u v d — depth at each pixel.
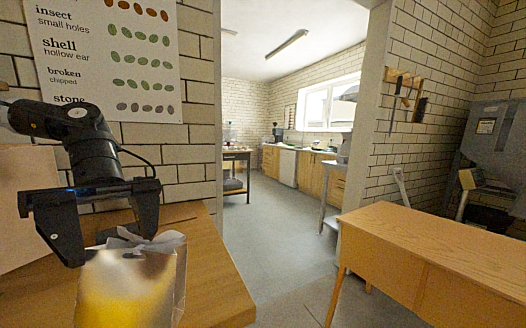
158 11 0.658
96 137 0.270
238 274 0.423
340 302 1.332
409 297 0.775
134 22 0.636
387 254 0.832
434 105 1.636
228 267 0.444
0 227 0.395
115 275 0.216
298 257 1.801
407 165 1.647
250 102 5.596
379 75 1.252
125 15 0.622
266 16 2.395
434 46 1.450
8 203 0.402
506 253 0.739
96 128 0.284
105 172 0.249
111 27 0.613
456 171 1.759
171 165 0.790
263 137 5.251
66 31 0.571
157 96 0.710
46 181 0.455
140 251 0.227
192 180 0.842
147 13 0.646
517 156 1.445
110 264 0.218
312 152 3.403
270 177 4.969
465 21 1.572
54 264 0.438
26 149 0.418
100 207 0.710
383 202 1.264
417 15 1.285
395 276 0.813
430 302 0.723
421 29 1.336
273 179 4.766
